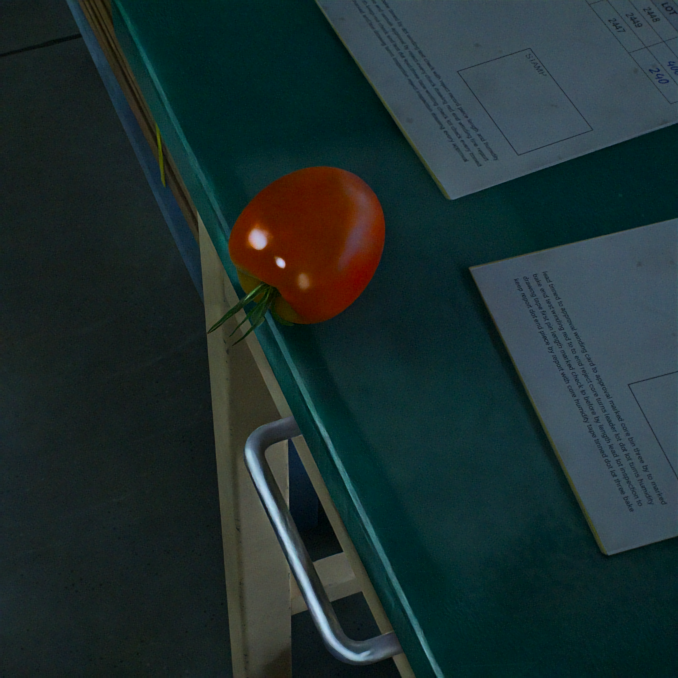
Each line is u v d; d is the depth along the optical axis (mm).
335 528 812
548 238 744
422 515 657
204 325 1674
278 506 758
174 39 818
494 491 664
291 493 1472
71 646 1460
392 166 769
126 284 1705
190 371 1640
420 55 810
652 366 699
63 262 1721
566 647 623
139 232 1747
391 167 768
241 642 1305
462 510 658
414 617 630
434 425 683
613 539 649
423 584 639
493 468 670
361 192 686
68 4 1813
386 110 790
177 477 1566
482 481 667
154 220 1757
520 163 768
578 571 643
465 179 762
